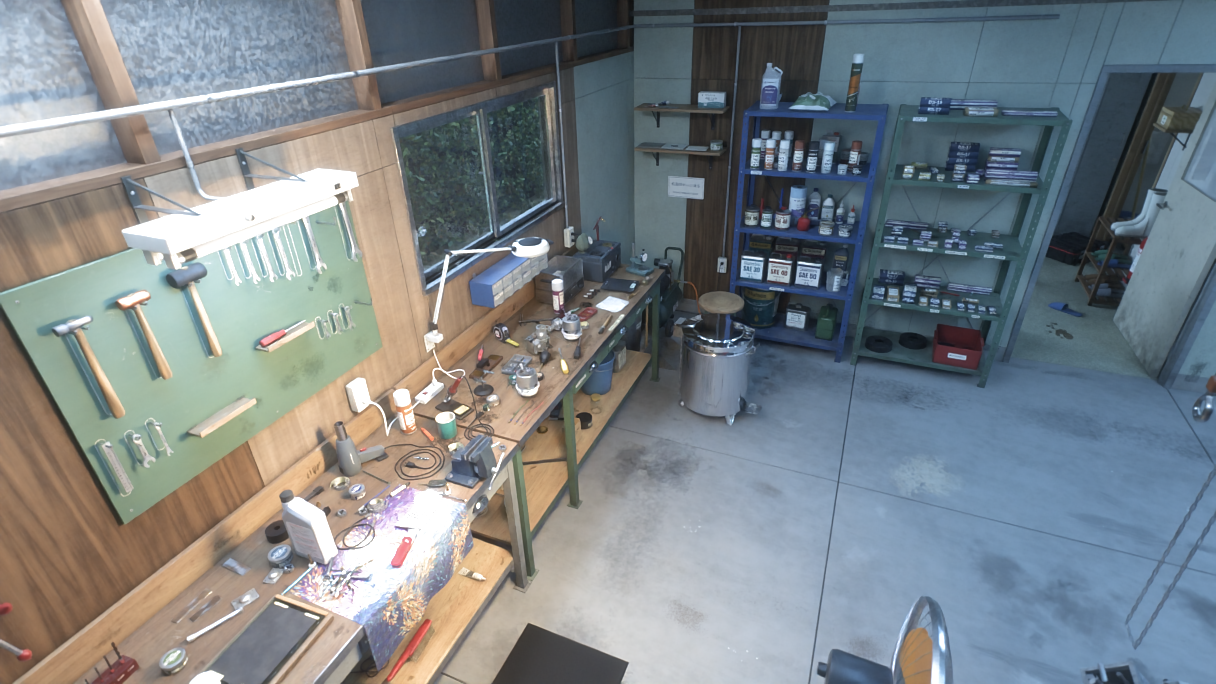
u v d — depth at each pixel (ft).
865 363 15.461
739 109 15.121
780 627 9.220
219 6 6.312
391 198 8.586
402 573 6.731
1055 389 14.247
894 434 13.022
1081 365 15.075
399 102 8.572
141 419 5.968
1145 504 11.135
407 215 8.933
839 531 10.781
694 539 10.724
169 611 6.447
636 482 12.004
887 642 8.968
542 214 12.555
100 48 5.223
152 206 5.618
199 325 6.329
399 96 8.789
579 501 11.580
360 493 7.732
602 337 11.170
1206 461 12.052
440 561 7.268
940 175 12.902
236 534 7.137
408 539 7.065
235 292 6.628
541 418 9.194
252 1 6.615
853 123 14.261
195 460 6.543
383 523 7.393
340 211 7.741
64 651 5.701
